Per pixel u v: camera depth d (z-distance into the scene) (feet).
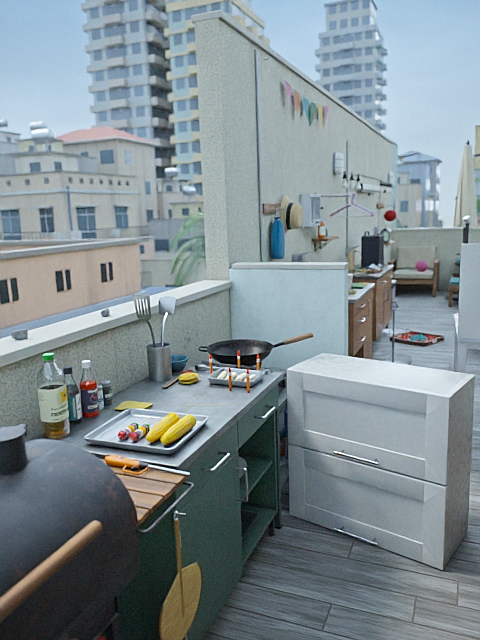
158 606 5.630
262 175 12.356
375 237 21.145
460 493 7.882
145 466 4.996
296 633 6.529
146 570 5.598
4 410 5.703
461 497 7.944
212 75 10.209
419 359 17.913
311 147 15.945
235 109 10.826
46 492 3.637
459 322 10.673
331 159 18.222
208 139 10.483
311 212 15.095
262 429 8.205
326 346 10.384
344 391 7.985
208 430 5.957
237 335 11.057
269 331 10.772
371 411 7.793
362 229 23.895
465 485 8.057
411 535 7.748
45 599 3.216
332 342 10.324
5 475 3.708
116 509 3.913
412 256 31.714
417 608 6.859
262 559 7.937
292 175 14.391
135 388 7.497
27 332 6.240
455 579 7.363
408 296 30.393
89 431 6.052
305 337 9.072
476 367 16.815
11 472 3.738
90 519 3.690
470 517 8.803
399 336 20.982
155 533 5.457
